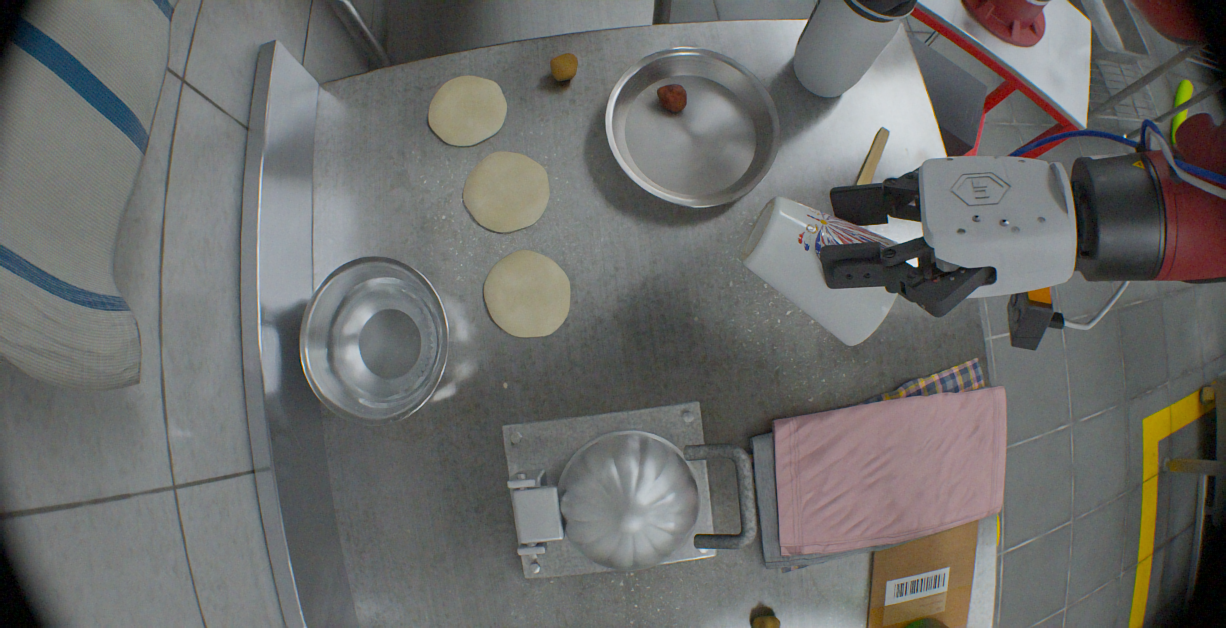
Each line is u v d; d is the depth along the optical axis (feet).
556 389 1.640
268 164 1.438
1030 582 3.915
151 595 0.786
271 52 1.457
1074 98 2.304
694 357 1.648
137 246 0.949
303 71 1.658
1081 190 0.865
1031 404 4.152
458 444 1.621
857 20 1.315
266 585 1.224
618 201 1.711
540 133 1.744
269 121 1.441
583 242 1.696
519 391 1.640
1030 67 2.325
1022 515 4.015
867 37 1.346
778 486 1.541
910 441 1.549
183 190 1.130
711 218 1.702
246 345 1.336
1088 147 4.489
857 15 1.302
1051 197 0.887
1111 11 3.961
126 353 0.621
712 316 1.663
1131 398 4.121
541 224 1.705
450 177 1.729
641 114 1.736
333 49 2.079
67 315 0.505
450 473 1.609
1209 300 4.236
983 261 0.931
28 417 0.578
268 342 1.376
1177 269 0.728
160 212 1.036
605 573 1.565
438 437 1.624
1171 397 4.100
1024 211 0.898
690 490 1.354
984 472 1.532
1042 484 4.047
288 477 1.359
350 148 1.750
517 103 1.760
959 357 1.635
